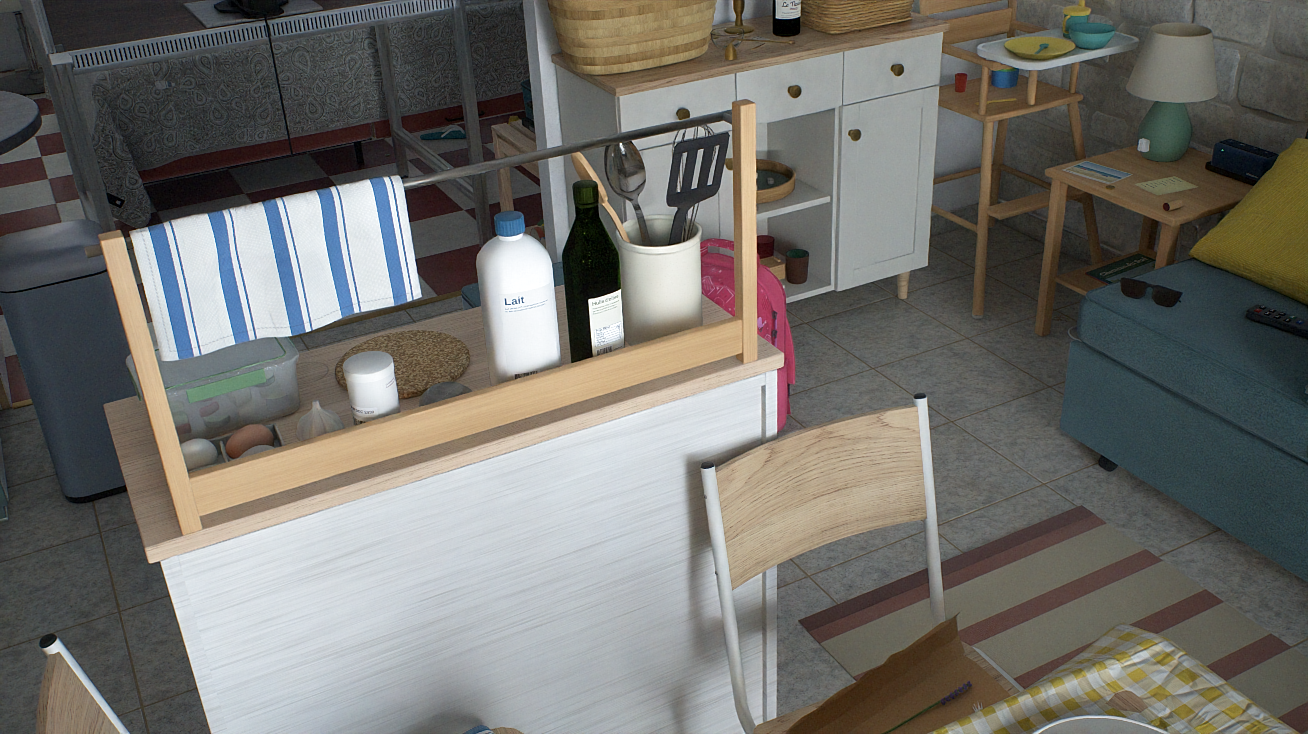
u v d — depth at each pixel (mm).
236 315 1357
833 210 3549
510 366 1539
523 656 1697
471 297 3369
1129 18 3645
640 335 1688
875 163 3534
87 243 2894
